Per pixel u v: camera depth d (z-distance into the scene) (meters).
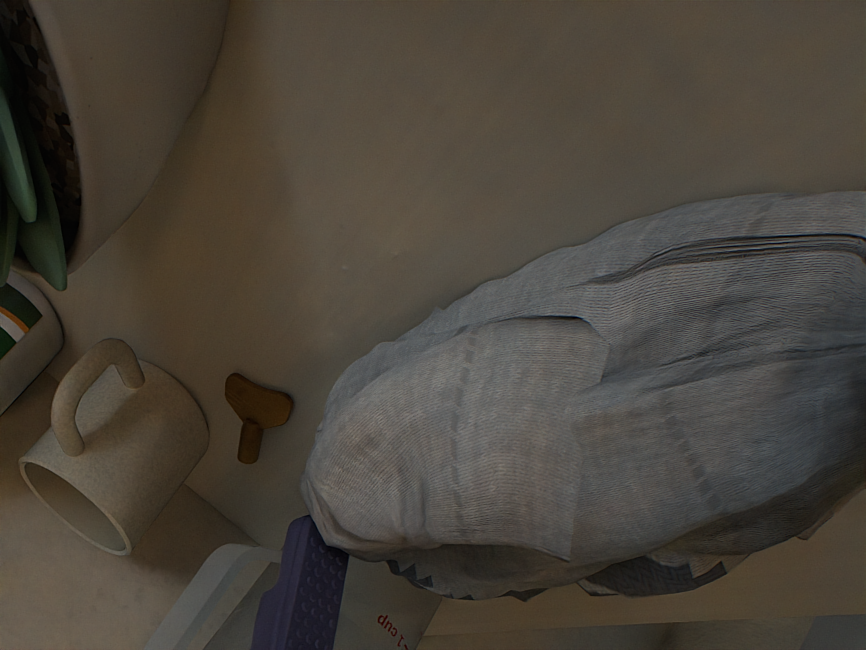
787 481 0.089
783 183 0.103
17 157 0.103
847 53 0.091
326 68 0.126
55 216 0.119
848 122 0.096
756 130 0.100
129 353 0.231
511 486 0.094
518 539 0.098
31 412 0.344
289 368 0.208
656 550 0.116
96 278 0.237
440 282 0.147
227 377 0.231
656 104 0.104
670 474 0.092
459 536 0.103
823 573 0.153
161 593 0.343
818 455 0.088
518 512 0.096
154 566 0.345
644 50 0.100
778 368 0.085
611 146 0.110
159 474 0.258
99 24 0.096
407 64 0.118
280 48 0.129
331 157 0.139
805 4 0.090
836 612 0.160
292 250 0.166
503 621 0.255
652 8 0.097
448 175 0.127
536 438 0.094
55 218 0.119
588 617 0.218
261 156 0.150
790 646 0.316
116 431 0.247
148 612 0.340
